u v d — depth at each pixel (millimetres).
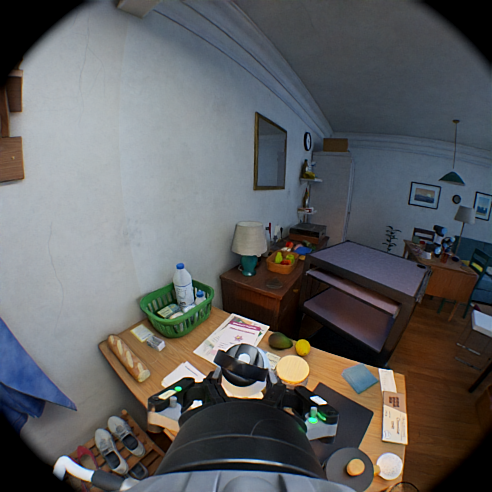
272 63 1227
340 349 1427
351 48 940
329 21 717
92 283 602
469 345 1353
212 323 847
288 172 2010
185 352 673
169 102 704
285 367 469
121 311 725
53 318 472
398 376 533
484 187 2136
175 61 644
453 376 1090
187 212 966
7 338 273
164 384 524
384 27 639
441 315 1926
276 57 1168
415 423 838
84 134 465
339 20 689
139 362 557
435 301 2241
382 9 506
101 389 636
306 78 1509
